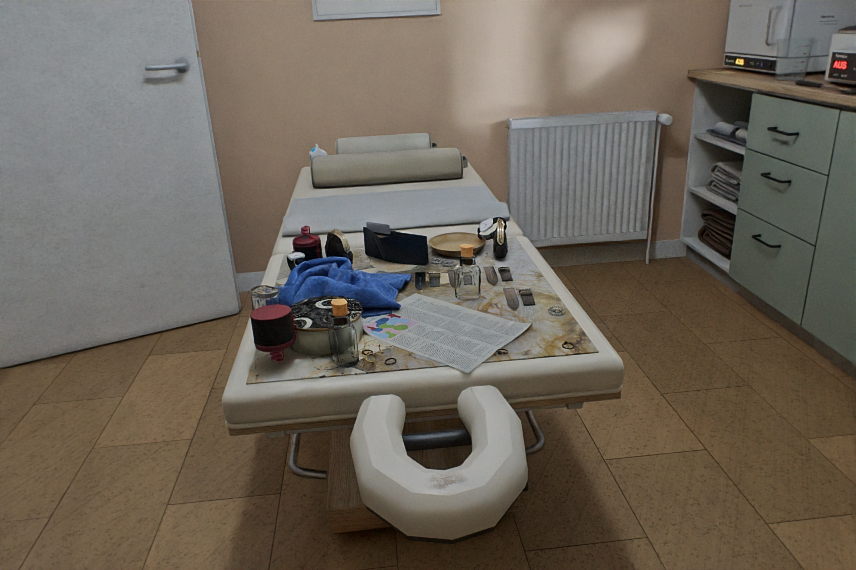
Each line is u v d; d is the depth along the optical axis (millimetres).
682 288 2956
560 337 1229
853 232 2072
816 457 1838
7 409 2261
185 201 2649
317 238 1642
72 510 1772
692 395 2153
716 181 3018
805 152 2268
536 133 2934
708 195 3020
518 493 941
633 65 2959
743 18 2751
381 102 2906
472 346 1210
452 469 924
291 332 1162
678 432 1972
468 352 1189
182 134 2566
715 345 2457
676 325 2622
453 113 2956
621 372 1157
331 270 1440
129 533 1682
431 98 2922
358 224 1894
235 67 2793
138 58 2415
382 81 2874
